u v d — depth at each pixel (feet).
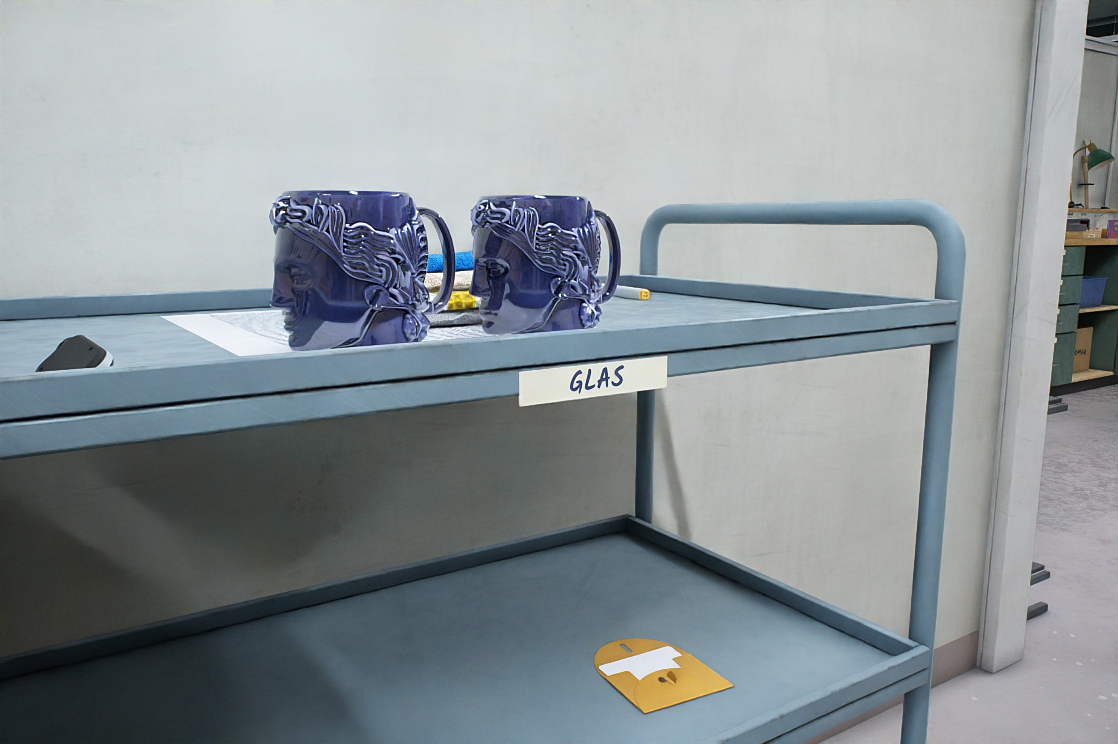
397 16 3.336
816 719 2.518
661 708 2.559
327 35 3.200
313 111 3.212
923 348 5.535
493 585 3.428
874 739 5.559
